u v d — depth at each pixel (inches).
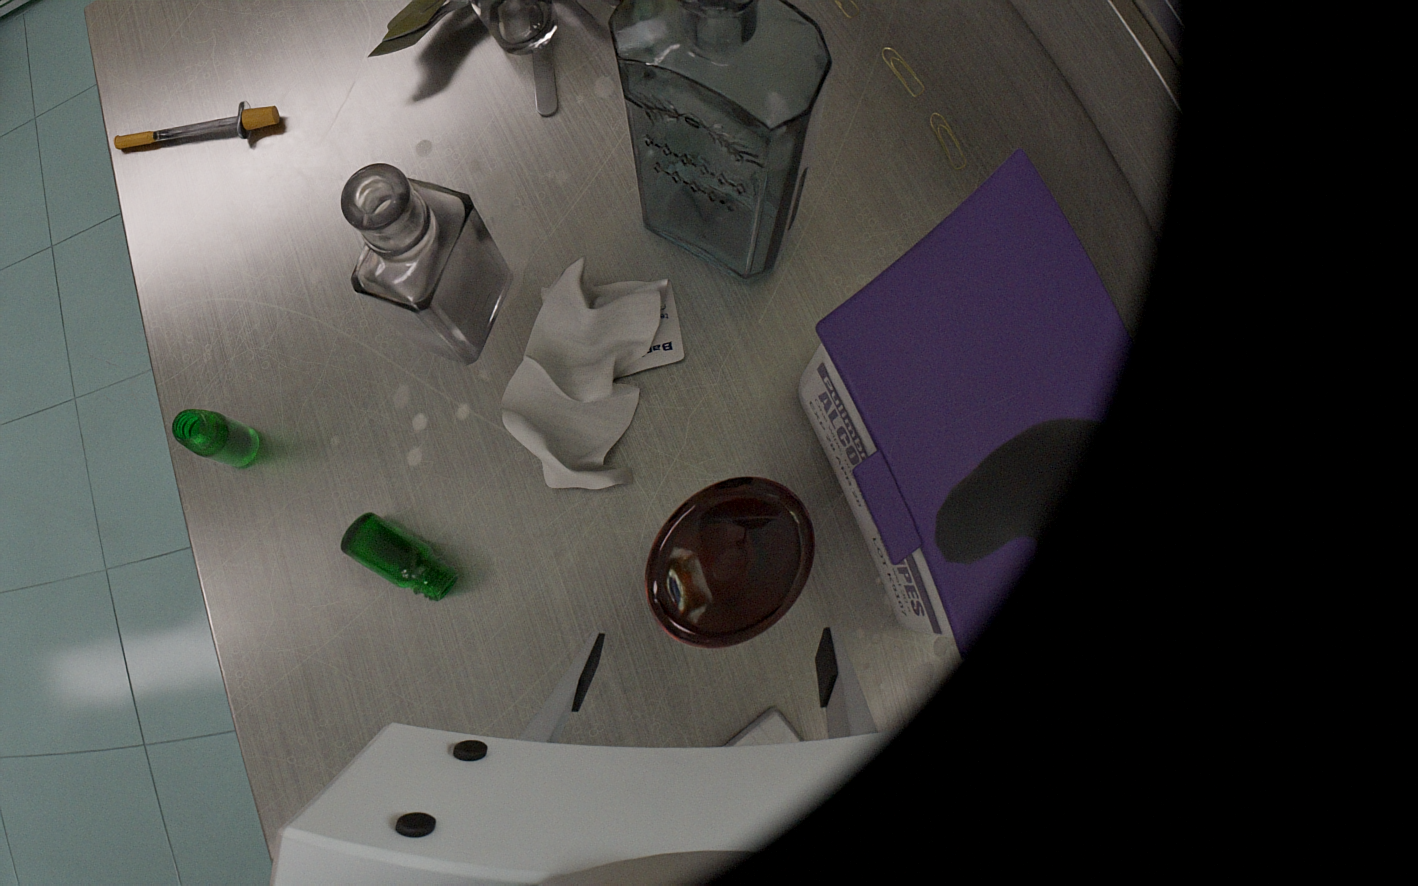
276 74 20.03
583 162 15.34
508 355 14.12
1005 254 7.44
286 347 16.29
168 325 17.80
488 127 16.74
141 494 47.74
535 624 11.14
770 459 10.68
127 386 52.44
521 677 10.68
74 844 34.83
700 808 2.94
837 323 8.54
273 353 16.35
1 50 76.02
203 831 33.11
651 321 12.85
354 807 3.78
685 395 12.09
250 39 20.96
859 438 8.10
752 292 12.37
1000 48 11.41
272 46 20.52
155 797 35.47
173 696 39.20
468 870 2.95
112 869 33.01
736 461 10.99
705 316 12.62
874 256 11.36
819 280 11.77
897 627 7.66
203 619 41.46
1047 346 6.42
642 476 11.72
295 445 15.07
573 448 12.56
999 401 6.56
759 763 3.20
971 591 5.43
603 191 14.83
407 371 14.88
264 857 30.85
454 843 3.23
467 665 11.23
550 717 5.57
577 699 6.22
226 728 36.83
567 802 3.45
